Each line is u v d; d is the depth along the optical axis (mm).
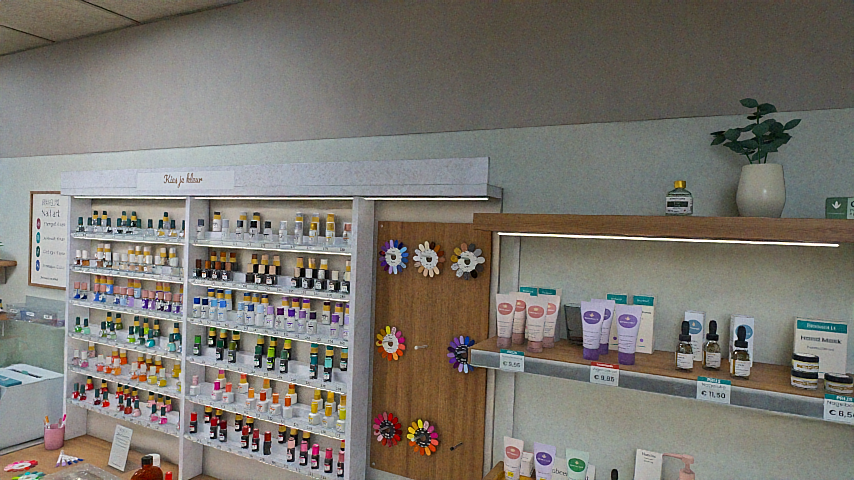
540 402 1462
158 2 2004
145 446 2190
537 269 1465
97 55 2357
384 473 1667
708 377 1040
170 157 2146
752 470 1236
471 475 1523
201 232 1938
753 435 1235
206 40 2045
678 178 1306
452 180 1443
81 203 2314
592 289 1399
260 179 1758
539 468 1289
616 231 1123
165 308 2016
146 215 2184
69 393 2303
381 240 1659
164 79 2156
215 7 2015
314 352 1754
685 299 1299
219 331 1995
